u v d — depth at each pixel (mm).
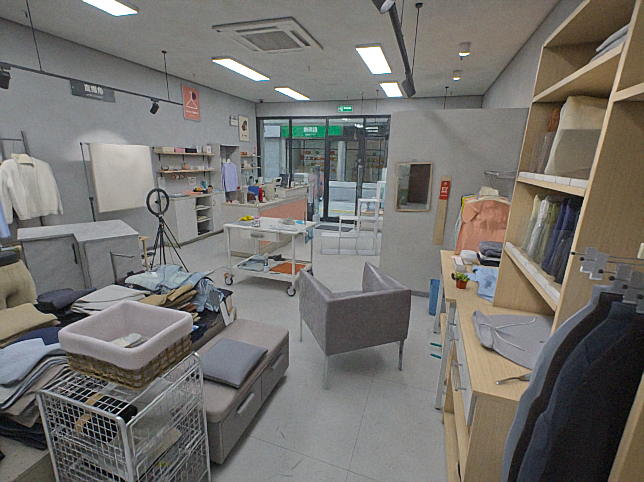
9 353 1479
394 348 2826
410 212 3719
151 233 5459
